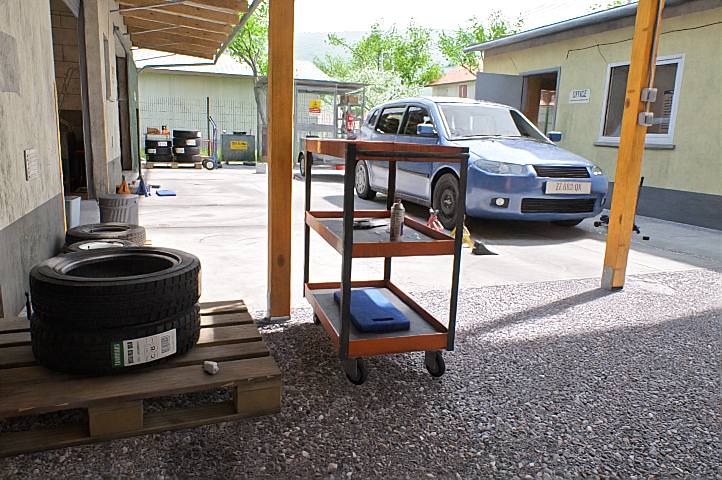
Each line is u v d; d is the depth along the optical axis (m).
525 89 9.096
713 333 2.600
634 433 1.674
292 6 2.249
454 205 5.129
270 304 2.495
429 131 5.484
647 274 3.740
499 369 2.117
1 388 1.555
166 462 1.440
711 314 2.891
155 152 11.520
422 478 1.416
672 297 3.194
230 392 1.831
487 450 1.553
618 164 3.181
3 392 1.495
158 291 1.644
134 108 11.300
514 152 4.970
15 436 1.489
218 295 2.899
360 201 7.211
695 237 5.342
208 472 1.397
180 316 1.753
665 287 3.403
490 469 1.470
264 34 19.926
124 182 6.769
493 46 9.087
